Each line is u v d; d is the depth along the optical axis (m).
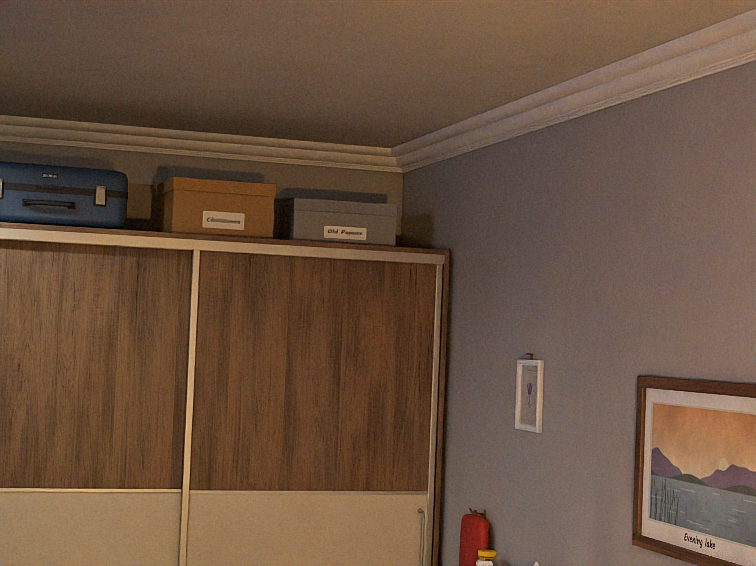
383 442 4.849
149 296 4.638
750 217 3.139
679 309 3.419
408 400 4.882
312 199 4.884
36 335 4.520
